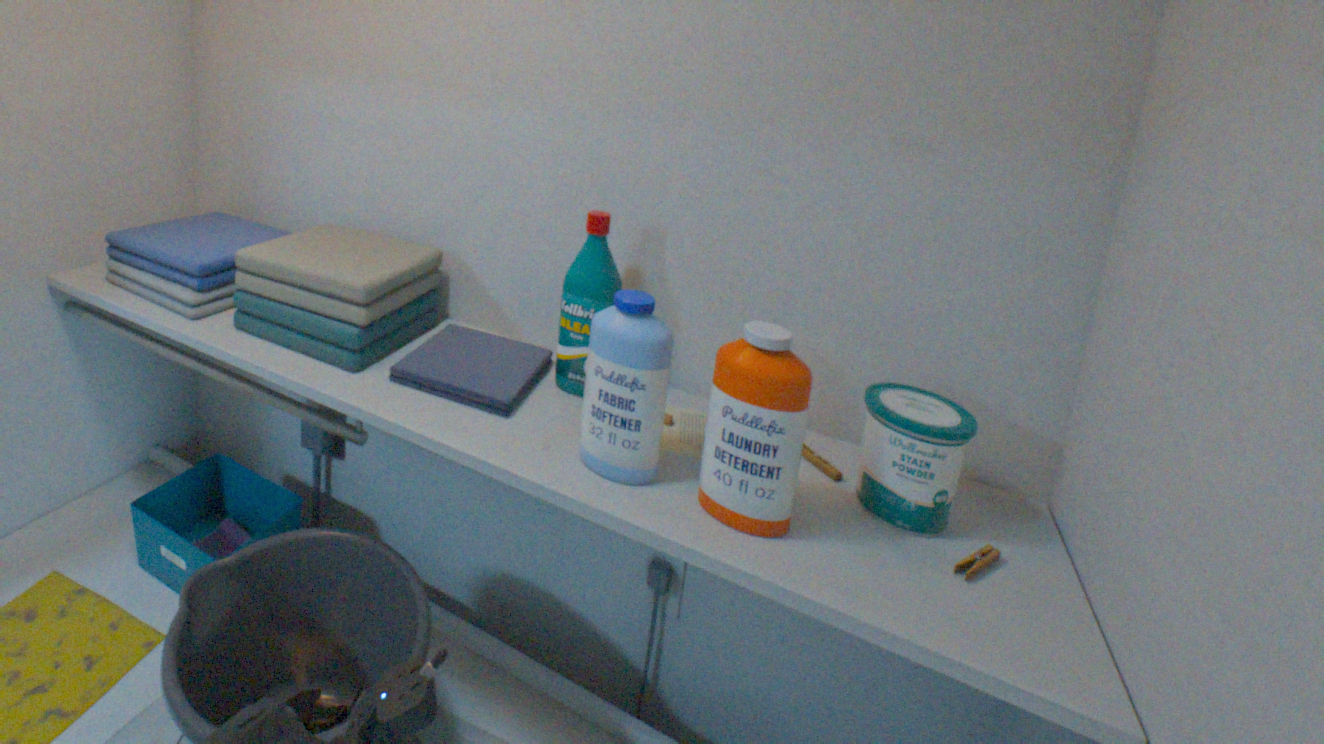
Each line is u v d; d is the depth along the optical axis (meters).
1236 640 0.442
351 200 1.334
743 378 0.701
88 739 0.954
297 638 1.036
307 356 1.054
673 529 0.719
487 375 0.979
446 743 0.981
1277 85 0.494
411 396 0.955
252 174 1.475
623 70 1.017
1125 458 0.636
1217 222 0.544
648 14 0.987
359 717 0.593
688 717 1.090
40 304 1.319
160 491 1.298
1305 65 0.466
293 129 1.393
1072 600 0.658
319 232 1.232
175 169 1.540
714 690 1.061
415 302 1.128
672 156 0.994
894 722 0.930
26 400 1.321
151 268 1.210
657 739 0.979
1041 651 0.595
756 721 1.032
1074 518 0.730
